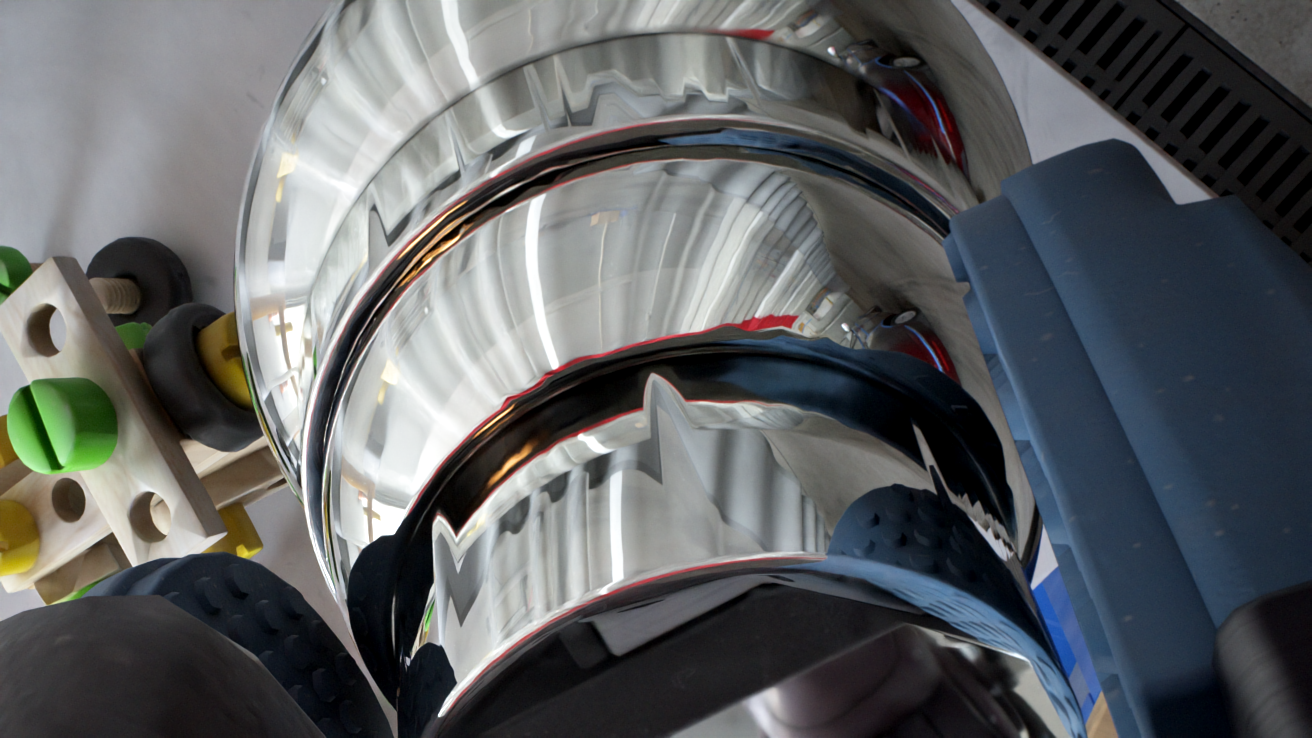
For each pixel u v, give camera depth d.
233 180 0.584
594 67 0.107
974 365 0.093
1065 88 0.464
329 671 0.114
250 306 0.137
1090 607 0.051
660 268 0.090
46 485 0.515
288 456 0.143
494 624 0.078
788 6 0.112
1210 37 1.032
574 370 0.089
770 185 0.094
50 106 0.606
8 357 0.649
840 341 0.088
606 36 0.111
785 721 0.079
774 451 0.079
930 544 0.075
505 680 0.077
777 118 0.098
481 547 0.085
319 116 0.125
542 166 0.100
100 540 0.543
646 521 0.076
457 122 0.111
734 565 0.072
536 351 0.091
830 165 0.099
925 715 0.078
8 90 0.611
